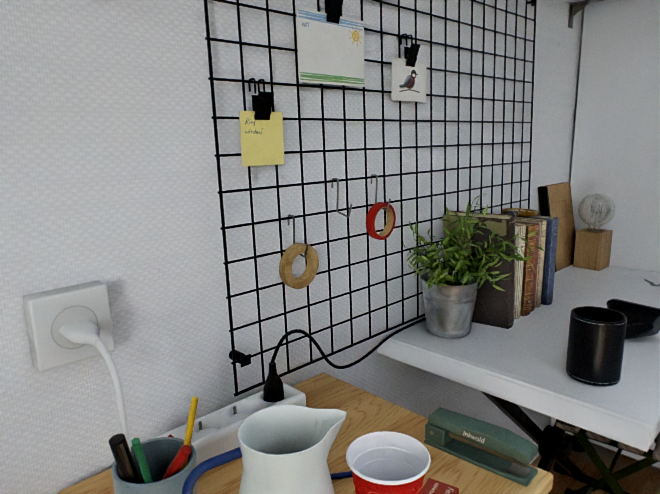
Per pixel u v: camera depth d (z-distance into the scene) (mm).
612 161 1494
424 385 1182
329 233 895
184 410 738
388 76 946
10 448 583
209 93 695
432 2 1006
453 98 1103
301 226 846
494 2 1164
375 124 939
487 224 1002
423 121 1011
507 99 1267
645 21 1381
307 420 499
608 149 1496
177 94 664
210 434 649
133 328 666
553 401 782
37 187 565
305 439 502
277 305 834
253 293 796
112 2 593
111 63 601
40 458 607
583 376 812
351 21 835
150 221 662
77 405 629
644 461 1379
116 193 626
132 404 680
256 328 810
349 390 842
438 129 1080
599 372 798
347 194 877
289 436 506
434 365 928
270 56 735
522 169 1376
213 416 691
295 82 796
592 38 1479
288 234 829
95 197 610
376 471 526
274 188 796
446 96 1056
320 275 894
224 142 722
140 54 623
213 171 716
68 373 616
